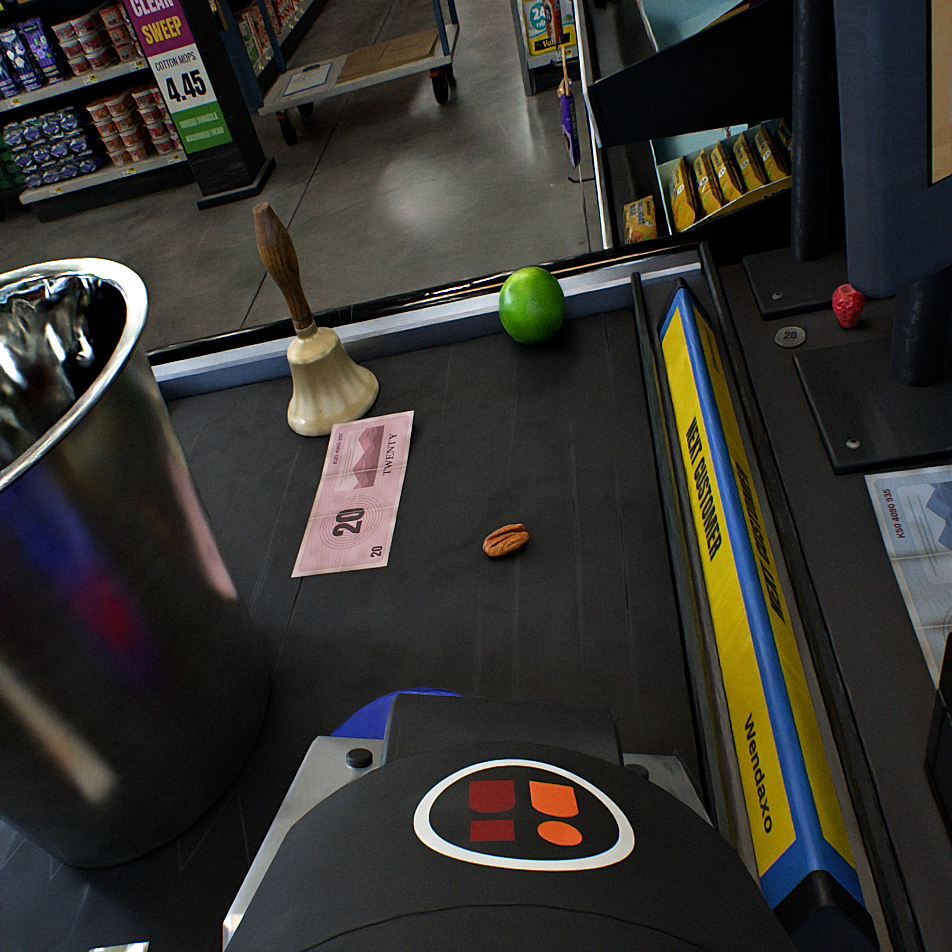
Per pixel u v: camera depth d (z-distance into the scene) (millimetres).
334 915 69
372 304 732
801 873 299
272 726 464
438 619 487
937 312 475
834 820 322
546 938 61
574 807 83
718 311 597
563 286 679
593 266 686
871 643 403
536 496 539
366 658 480
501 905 66
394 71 3778
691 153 867
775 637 369
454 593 498
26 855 446
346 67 3979
